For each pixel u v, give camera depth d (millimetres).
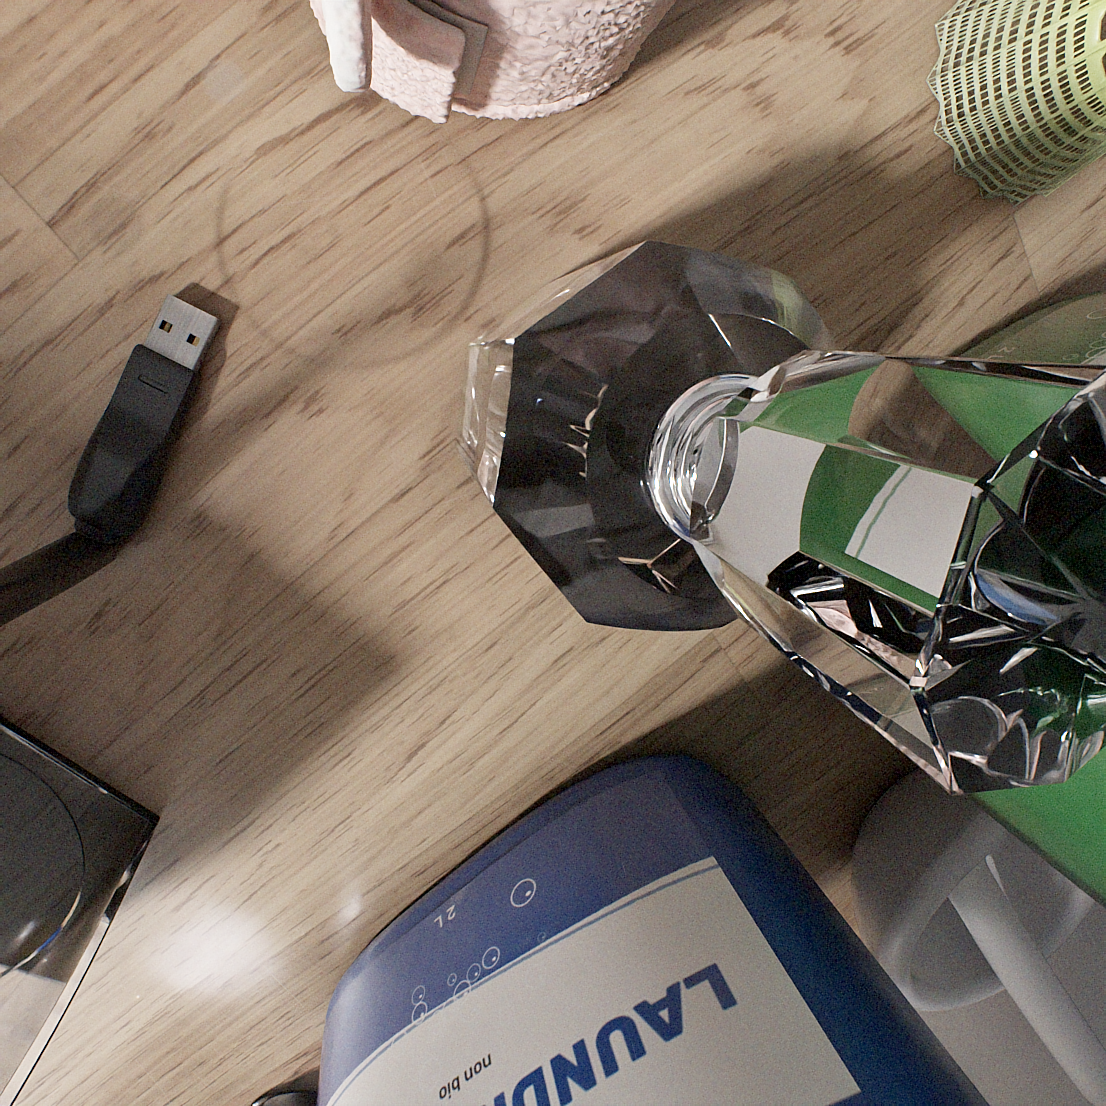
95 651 140
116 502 120
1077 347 133
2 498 125
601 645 171
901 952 173
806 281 152
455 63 86
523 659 167
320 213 124
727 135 136
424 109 107
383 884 180
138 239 116
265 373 131
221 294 124
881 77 139
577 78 109
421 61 89
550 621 165
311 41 112
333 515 144
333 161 121
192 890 167
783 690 190
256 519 140
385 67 96
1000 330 165
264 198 120
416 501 148
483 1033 127
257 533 141
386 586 152
